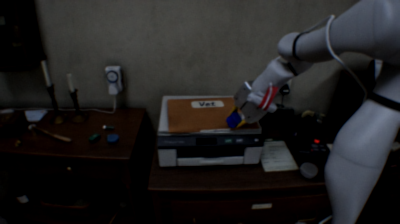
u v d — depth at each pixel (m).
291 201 0.884
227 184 0.820
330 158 0.344
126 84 1.124
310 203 0.905
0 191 1.227
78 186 1.370
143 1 0.921
